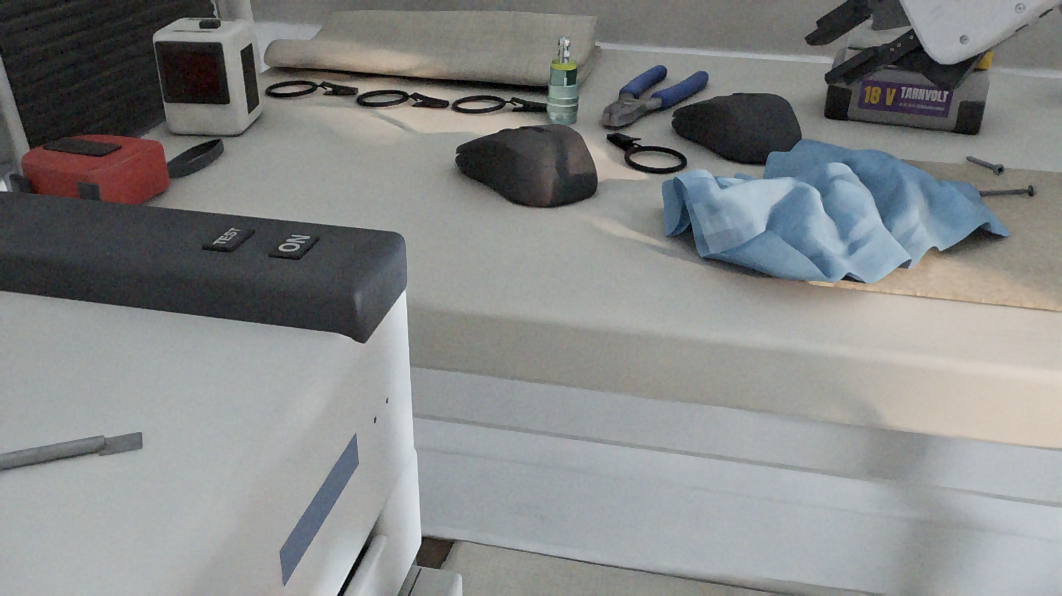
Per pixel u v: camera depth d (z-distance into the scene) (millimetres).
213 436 312
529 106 812
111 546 266
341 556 378
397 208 606
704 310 491
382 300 392
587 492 1312
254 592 303
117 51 810
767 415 1220
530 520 1357
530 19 977
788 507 1252
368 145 715
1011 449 1169
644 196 631
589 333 483
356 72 903
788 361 466
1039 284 517
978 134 763
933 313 492
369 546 418
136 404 328
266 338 369
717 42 1020
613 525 1329
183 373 346
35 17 713
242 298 376
